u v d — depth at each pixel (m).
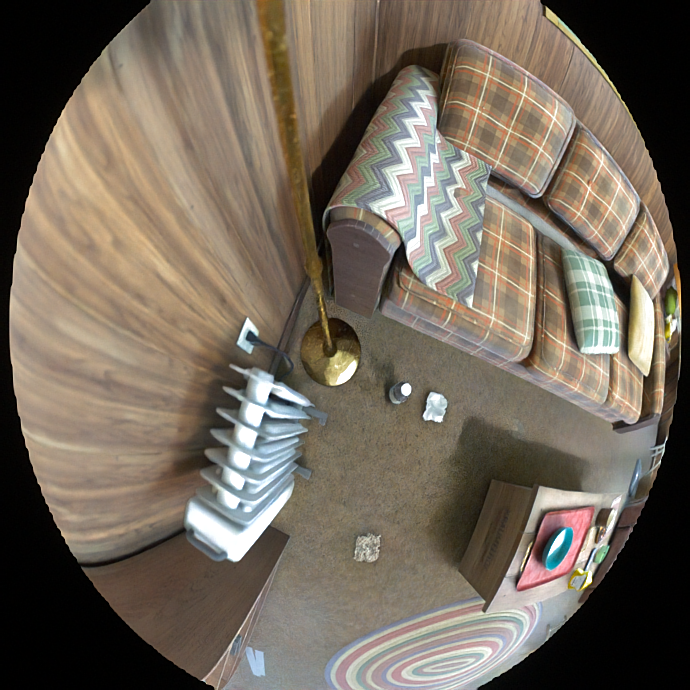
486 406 1.049
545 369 0.683
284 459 0.701
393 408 1.055
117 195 0.217
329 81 0.652
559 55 0.387
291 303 1.068
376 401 1.063
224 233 0.498
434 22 0.624
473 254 0.754
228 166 0.427
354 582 0.845
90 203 0.176
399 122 0.649
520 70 0.482
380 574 0.856
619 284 0.880
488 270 0.767
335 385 1.068
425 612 0.775
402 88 0.727
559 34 0.267
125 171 0.215
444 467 0.985
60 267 0.152
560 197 0.727
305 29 0.410
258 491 0.492
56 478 0.127
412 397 1.066
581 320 0.623
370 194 0.568
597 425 0.980
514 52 0.552
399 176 0.598
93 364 0.240
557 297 0.718
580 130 0.500
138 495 0.362
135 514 0.346
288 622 0.765
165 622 0.185
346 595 0.825
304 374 1.092
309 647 0.713
